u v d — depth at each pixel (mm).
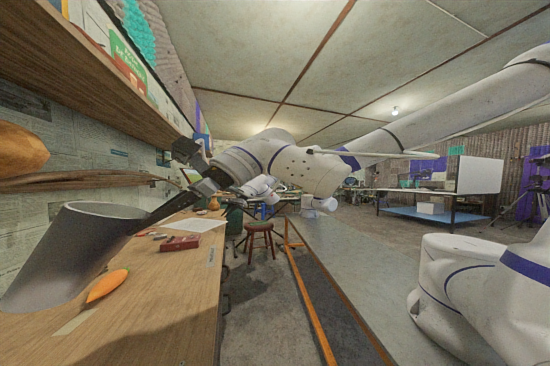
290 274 1277
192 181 1353
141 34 775
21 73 309
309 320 859
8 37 231
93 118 537
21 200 355
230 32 1138
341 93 1922
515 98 259
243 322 844
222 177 267
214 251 532
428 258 359
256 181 821
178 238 573
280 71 1542
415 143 323
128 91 370
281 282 1176
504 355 188
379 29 1107
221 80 1688
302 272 1306
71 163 468
